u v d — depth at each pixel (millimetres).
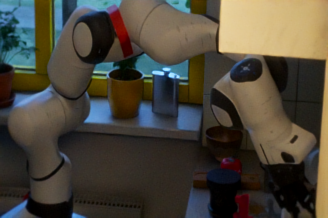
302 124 2984
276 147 1899
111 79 2945
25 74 3158
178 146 3066
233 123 1936
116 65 2976
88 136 3095
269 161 1925
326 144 1170
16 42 2932
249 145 3026
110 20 2149
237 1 1269
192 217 2612
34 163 2440
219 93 1952
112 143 3091
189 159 3073
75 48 2196
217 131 3006
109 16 2152
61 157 2452
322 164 1226
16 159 3150
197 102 3111
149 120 2974
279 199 2035
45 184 2457
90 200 3082
